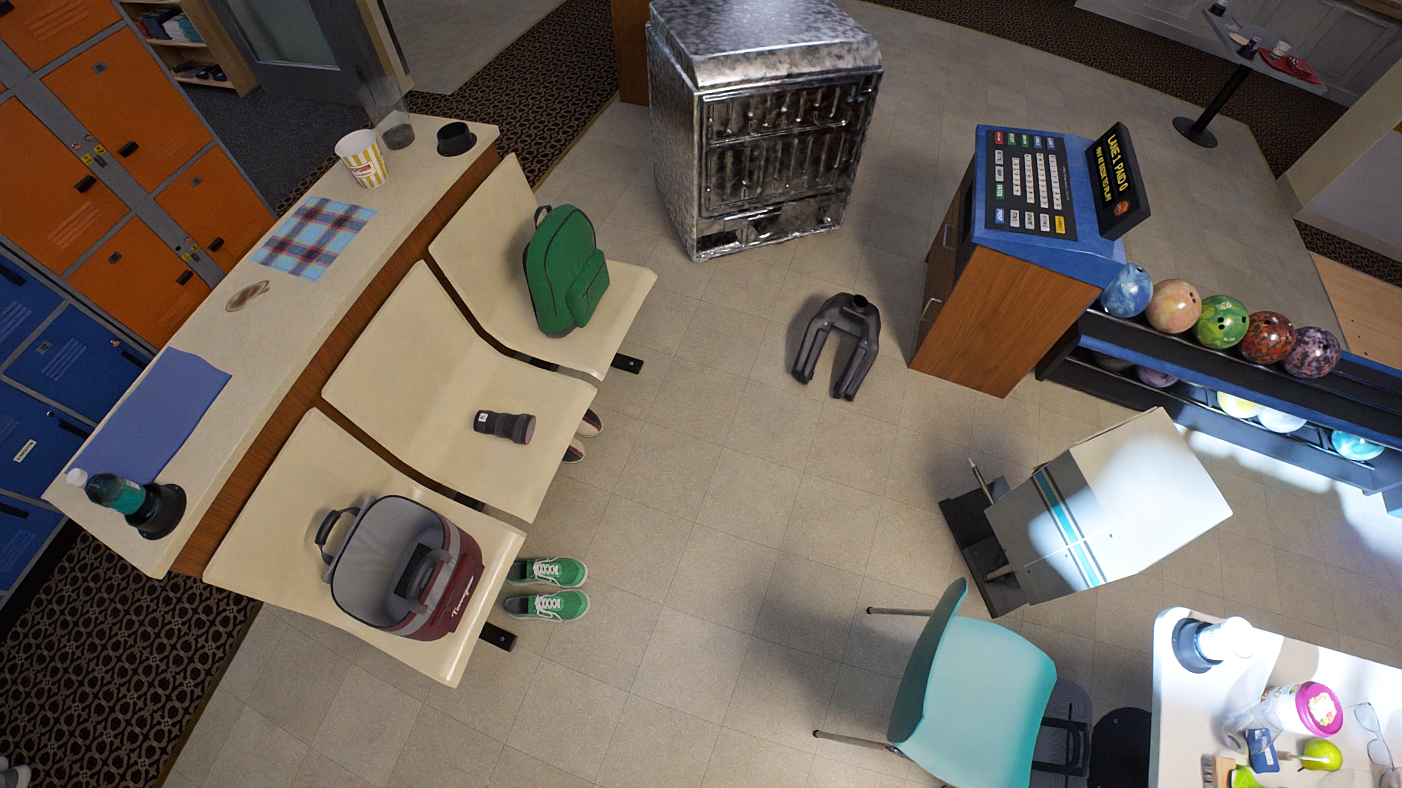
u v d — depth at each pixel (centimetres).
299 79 305.9
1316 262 279.4
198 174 180.3
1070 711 139.6
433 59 344.8
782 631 170.7
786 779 147.6
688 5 185.6
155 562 86.0
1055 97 349.1
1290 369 172.3
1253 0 384.0
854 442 205.2
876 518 190.6
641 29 266.3
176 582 164.0
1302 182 296.9
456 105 312.1
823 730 155.1
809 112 191.2
